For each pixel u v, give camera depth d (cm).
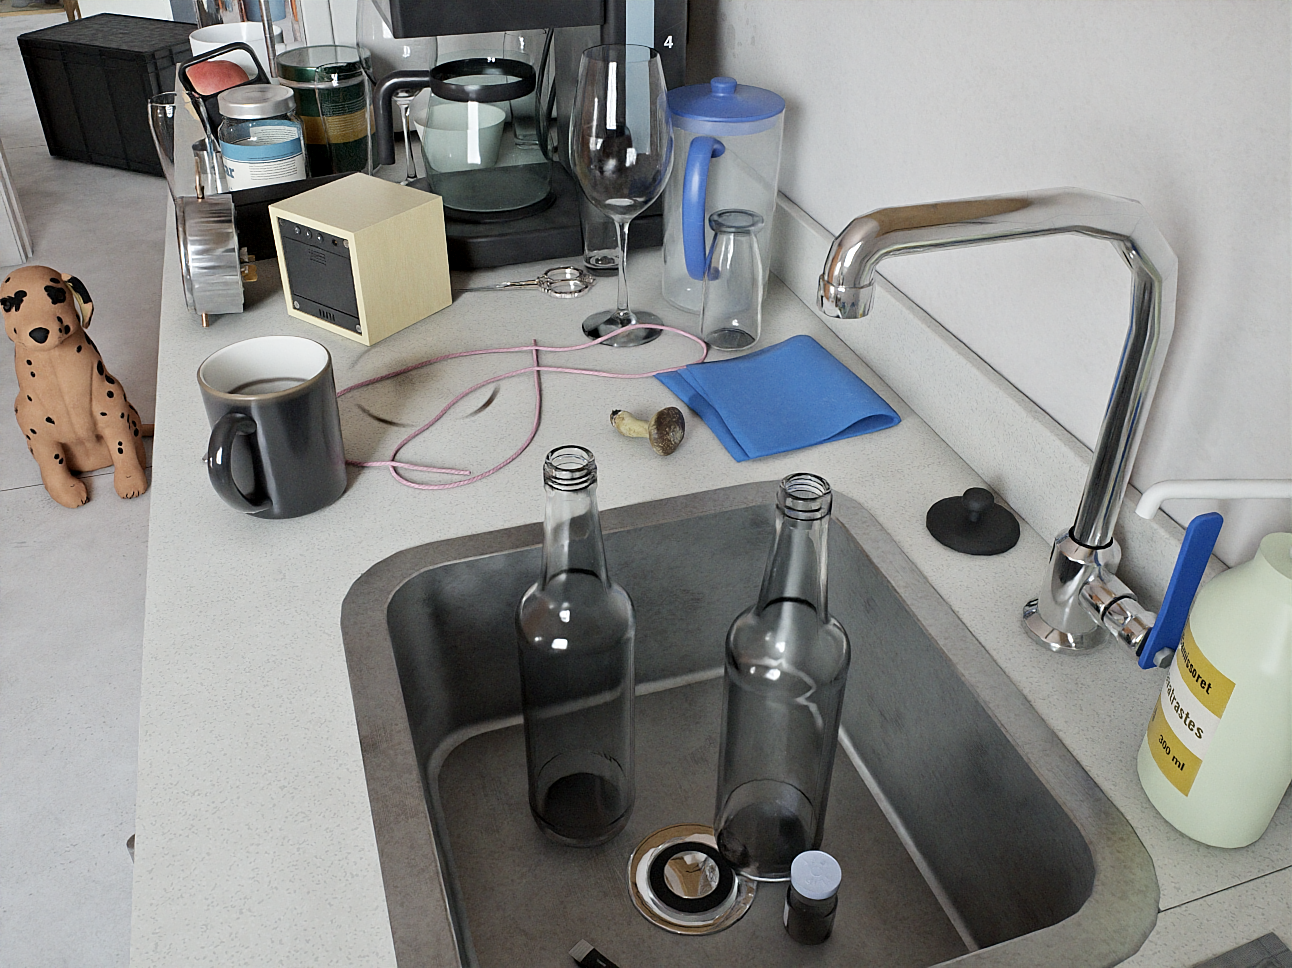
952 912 64.8
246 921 48.7
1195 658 49.7
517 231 104.1
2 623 196.9
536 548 70.8
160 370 89.1
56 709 180.2
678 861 67.3
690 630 78.4
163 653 62.5
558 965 61.9
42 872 154.7
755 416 82.8
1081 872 52.9
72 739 175.0
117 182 380.5
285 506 71.9
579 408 84.9
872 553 70.4
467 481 76.4
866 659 71.8
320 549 70.4
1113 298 64.1
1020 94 68.8
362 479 76.9
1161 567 61.8
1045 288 69.8
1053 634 63.4
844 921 64.4
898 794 70.0
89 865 155.9
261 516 72.4
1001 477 75.3
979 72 72.3
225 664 61.9
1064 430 69.8
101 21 396.2
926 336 81.3
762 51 102.9
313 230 90.0
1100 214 48.2
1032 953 47.6
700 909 64.9
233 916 48.9
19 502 227.0
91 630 195.8
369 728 57.9
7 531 218.9
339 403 85.2
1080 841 53.0
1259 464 55.9
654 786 72.4
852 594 72.6
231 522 72.7
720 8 110.3
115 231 344.8
